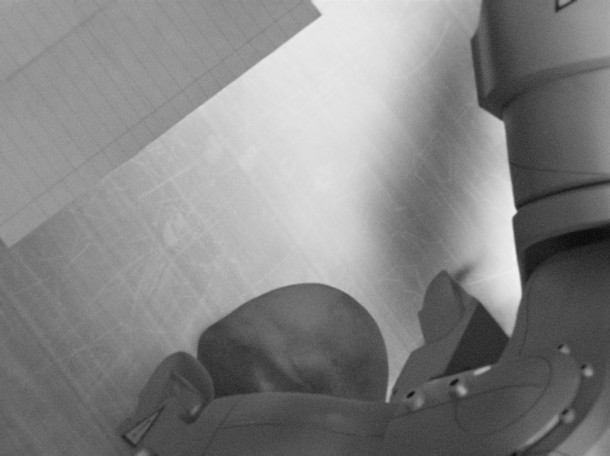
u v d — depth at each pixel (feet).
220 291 1.934
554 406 0.964
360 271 1.935
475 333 1.282
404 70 1.945
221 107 1.944
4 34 1.948
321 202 1.938
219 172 1.941
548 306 1.092
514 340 1.105
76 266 1.937
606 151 1.056
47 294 1.935
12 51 1.947
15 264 1.937
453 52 1.945
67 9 1.949
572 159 1.069
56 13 1.949
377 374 1.737
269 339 1.708
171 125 1.942
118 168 1.941
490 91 1.127
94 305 1.935
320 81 1.945
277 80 1.945
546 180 1.087
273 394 1.222
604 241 1.119
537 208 1.091
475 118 1.942
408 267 1.934
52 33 1.948
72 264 1.937
